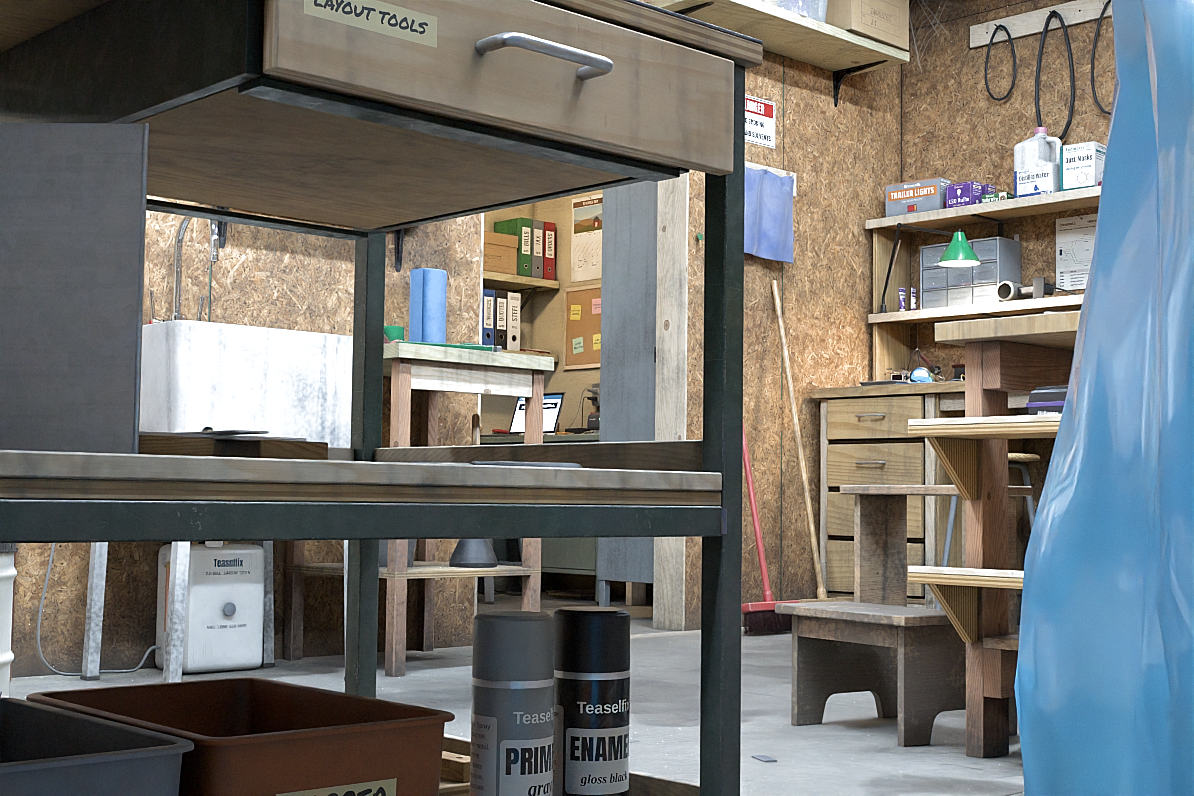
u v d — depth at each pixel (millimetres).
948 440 2823
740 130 1344
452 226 4883
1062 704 170
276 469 1015
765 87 5954
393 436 4062
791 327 6007
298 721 1318
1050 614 174
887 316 6227
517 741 1208
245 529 998
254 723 1370
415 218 1580
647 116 1248
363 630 1686
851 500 5880
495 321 7742
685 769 2689
